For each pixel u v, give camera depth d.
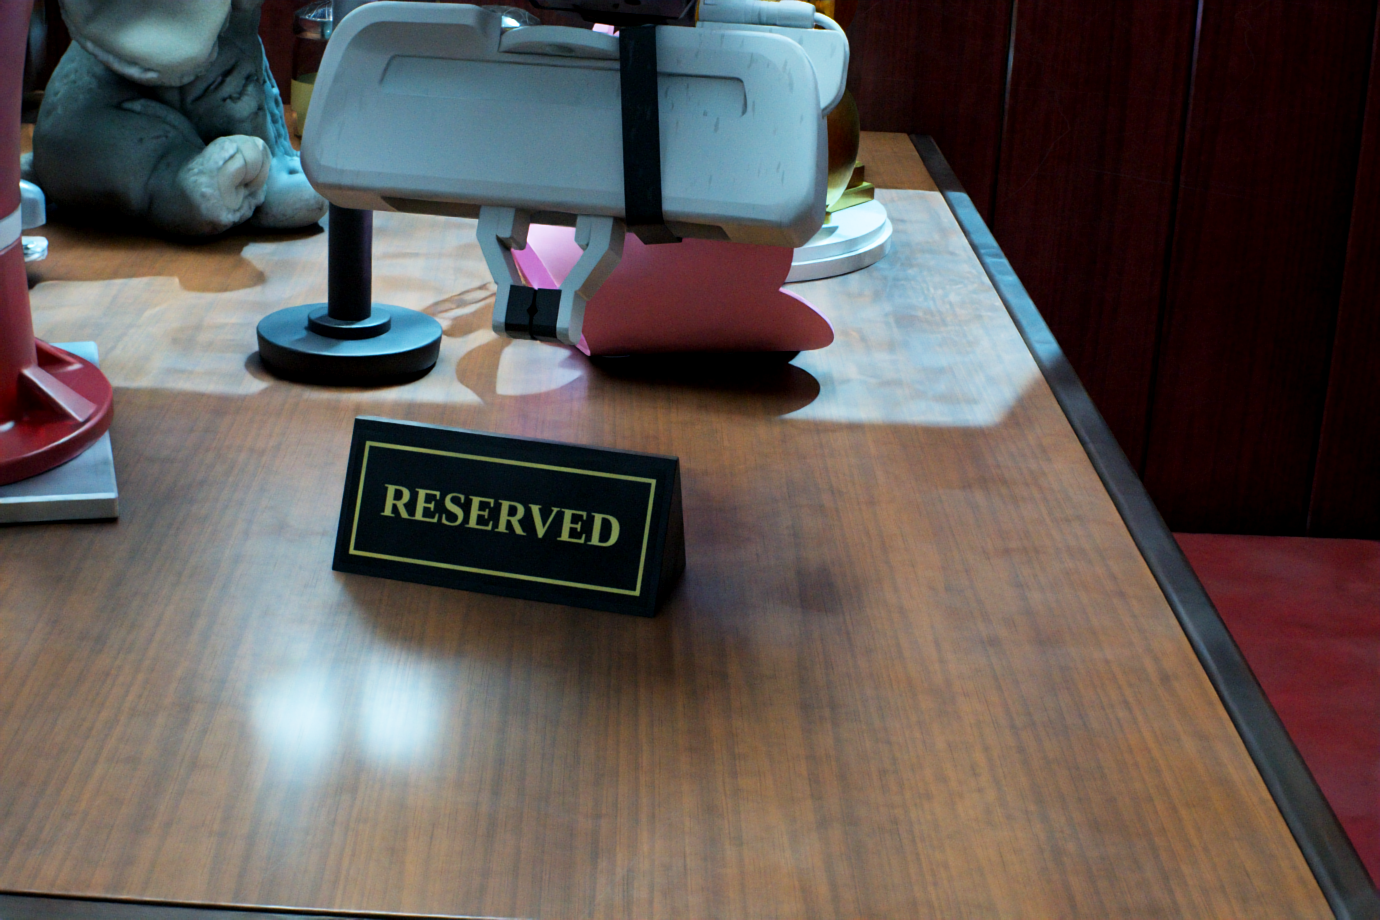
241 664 0.758
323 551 0.856
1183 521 1.782
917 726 0.743
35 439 0.891
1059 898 0.641
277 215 1.290
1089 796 0.702
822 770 0.710
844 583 0.855
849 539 0.898
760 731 0.734
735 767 0.709
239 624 0.789
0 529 0.856
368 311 1.071
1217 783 0.713
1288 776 0.719
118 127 1.250
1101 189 1.691
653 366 1.098
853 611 0.831
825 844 0.665
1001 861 0.660
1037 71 1.661
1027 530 0.918
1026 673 0.787
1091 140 1.679
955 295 1.252
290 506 0.898
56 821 0.648
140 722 0.712
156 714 0.719
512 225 0.846
